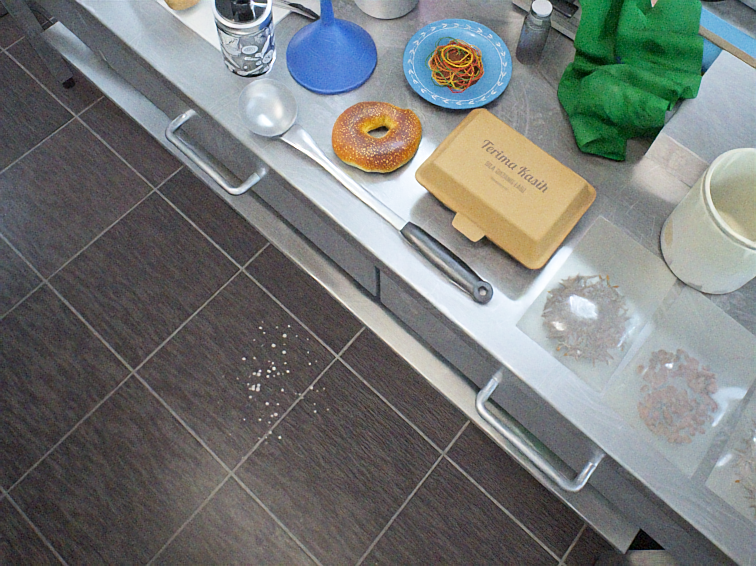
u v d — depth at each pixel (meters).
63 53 1.648
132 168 1.768
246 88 0.860
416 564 1.401
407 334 1.393
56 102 1.840
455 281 0.794
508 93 0.932
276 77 0.918
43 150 1.773
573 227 0.847
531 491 1.479
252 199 1.507
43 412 1.485
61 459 1.445
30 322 1.571
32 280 1.615
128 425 1.485
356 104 0.879
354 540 1.413
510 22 0.990
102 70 1.634
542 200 0.775
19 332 1.559
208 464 1.460
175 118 1.076
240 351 1.573
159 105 1.090
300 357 1.576
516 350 0.772
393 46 0.956
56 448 1.454
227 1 0.818
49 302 1.595
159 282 1.634
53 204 1.706
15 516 1.392
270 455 1.476
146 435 1.478
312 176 0.854
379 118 0.874
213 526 1.408
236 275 1.657
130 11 0.952
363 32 0.941
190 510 1.418
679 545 0.811
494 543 1.428
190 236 1.692
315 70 0.897
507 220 0.763
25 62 1.892
